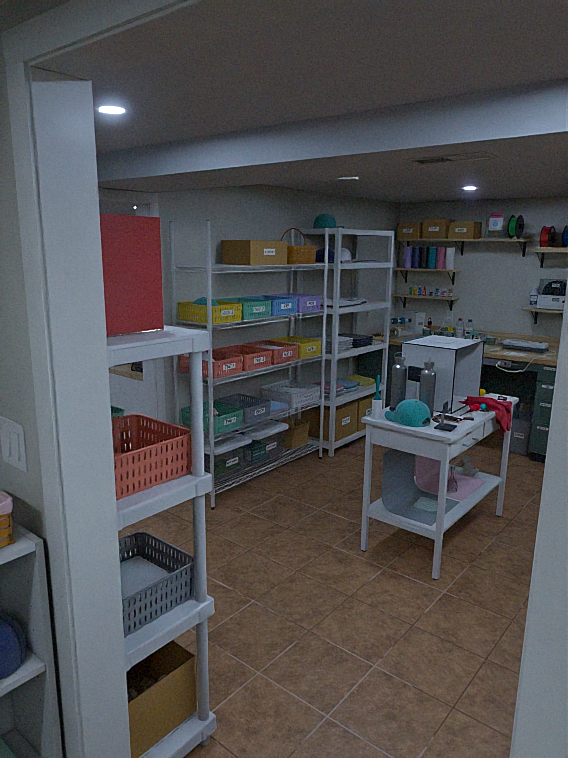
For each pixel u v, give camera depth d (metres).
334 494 3.920
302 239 4.473
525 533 3.414
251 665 2.312
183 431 1.766
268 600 2.738
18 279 1.203
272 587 2.844
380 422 2.950
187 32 0.871
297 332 4.635
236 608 2.675
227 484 4.064
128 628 1.684
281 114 1.933
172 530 3.399
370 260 4.889
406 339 5.173
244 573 2.961
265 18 0.814
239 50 1.306
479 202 5.184
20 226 1.129
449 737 1.983
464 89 1.603
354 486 4.056
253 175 2.521
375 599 2.756
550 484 0.560
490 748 1.941
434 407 3.157
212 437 3.556
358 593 2.802
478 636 2.501
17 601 1.370
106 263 1.481
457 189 4.311
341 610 2.669
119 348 1.413
